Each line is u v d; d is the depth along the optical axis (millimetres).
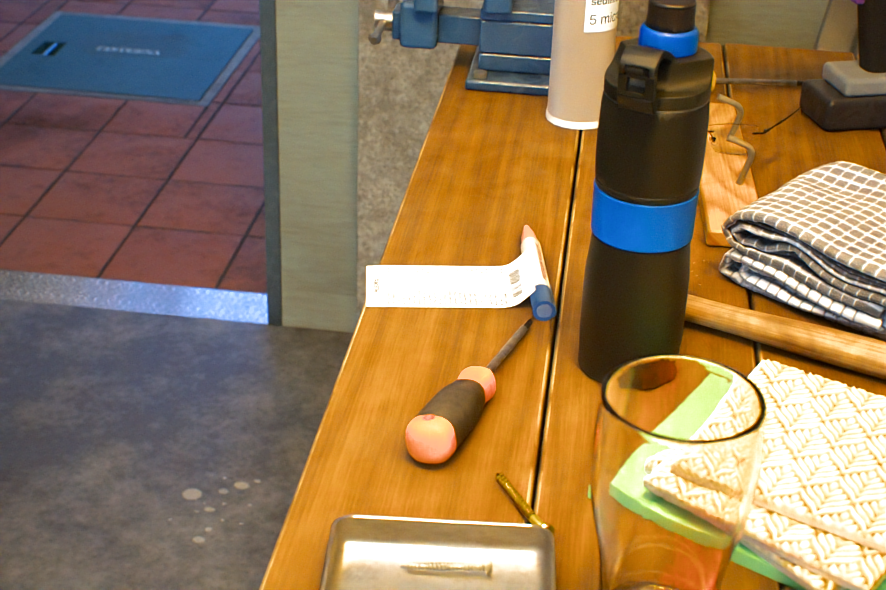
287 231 2796
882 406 969
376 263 2718
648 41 959
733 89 1581
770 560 865
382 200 2656
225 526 2337
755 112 1524
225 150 3639
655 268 999
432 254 1219
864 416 958
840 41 2195
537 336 1107
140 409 2621
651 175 964
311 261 2820
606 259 1008
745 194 1307
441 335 1104
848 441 931
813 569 844
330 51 2615
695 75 957
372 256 2712
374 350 1081
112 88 3975
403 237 1245
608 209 991
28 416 2589
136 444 2526
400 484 938
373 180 2640
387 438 982
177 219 3293
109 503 2379
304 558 870
